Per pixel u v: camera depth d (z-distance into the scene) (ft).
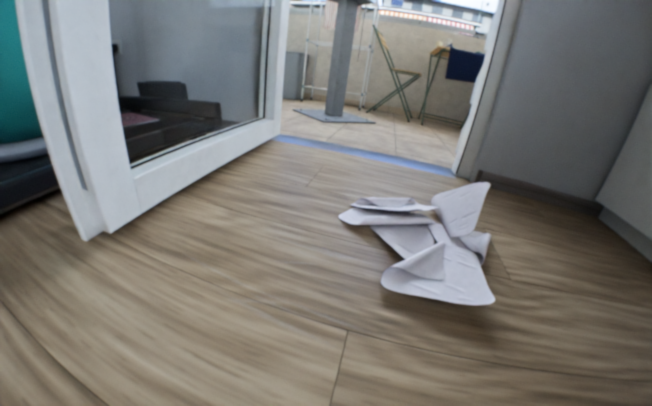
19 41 1.029
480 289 1.129
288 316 1.017
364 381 0.793
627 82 1.802
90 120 0.905
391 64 7.867
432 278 1.215
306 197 2.009
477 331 1.004
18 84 1.136
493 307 1.138
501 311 1.114
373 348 0.917
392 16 7.304
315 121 5.060
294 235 1.541
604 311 1.093
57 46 0.695
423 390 0.766
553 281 1.339
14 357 0.580
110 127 1.016
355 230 1.668
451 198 1.846
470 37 6.734
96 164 0.986
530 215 2.241
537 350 0.899
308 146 3.321
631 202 1.848
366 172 2.691
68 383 0.584
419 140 4.744
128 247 1.222
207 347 0.833
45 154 1.606
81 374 0.623
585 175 2.378
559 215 2.353
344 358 0.870
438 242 1.528
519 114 2.385
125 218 1.220
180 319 0.915
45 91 0.777
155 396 0.638
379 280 1.270
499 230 1.883
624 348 0.853
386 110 8.592
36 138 1.509
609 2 1.557
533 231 1.935
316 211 1.832
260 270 1.240
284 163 2.643
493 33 2.269
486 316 1.084
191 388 0.689
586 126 2.164
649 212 1.619
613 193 2.108
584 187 2.437
